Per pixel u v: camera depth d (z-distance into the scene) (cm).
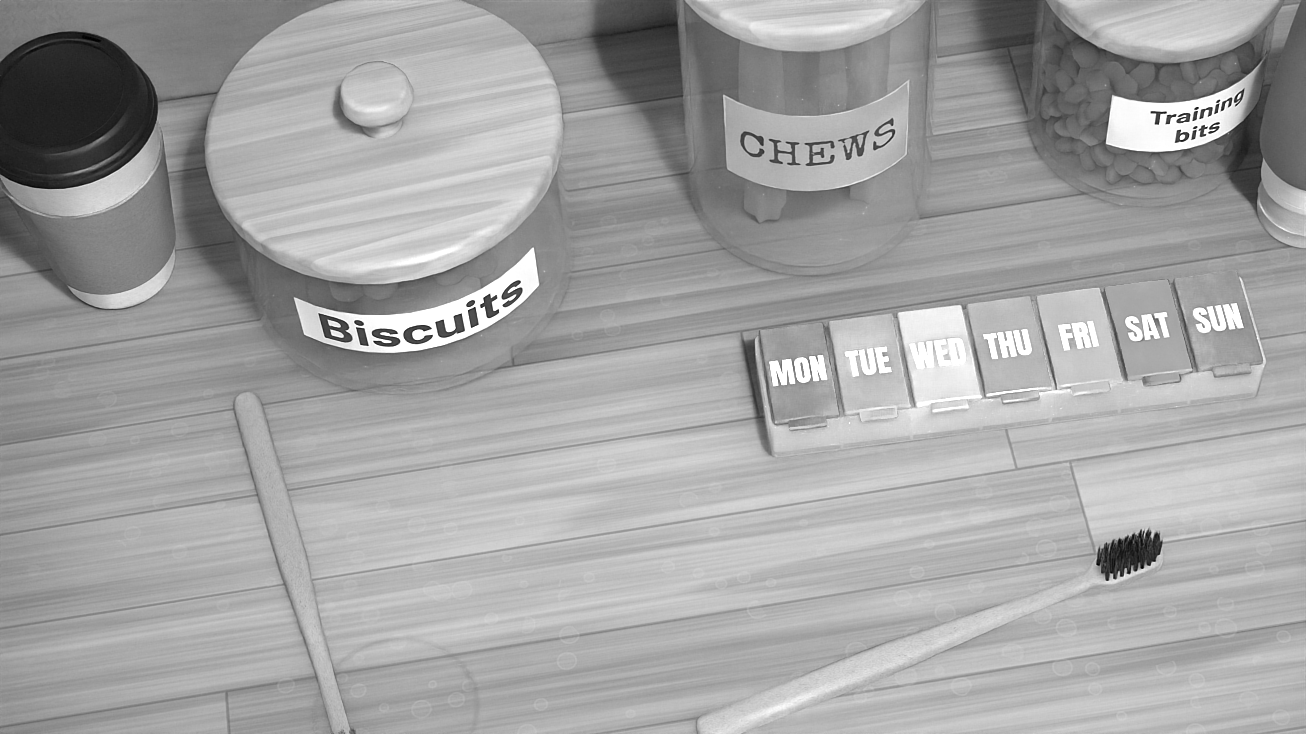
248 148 99.2
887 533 98.7
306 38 102.1
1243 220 105.8
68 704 96.5
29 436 103.1
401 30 102.0
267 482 100.7
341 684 96.4
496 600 98.0
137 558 99.8
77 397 103.9
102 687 96.8
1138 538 97.1
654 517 99.6
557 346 104.1
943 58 111.2
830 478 100.2
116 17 108.0
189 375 104.3
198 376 104.2
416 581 98.6
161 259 104.6
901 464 100.3
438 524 99.9
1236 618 96.0
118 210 100.0
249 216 97.5
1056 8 99.8
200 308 106.0
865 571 97.9
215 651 97.4
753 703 94.5
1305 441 100.0
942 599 97.1
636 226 107.2
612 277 105.8
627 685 95.8
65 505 101.2
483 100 99.9
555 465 101.1
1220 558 97.4
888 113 98.3
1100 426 100.8
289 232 97.0
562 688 95.9
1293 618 95.9
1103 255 105.2
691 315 104.6
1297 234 104.2
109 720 96.1
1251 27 98.4
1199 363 99.1
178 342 105.2
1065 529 98.4
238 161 98.9
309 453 102.0
